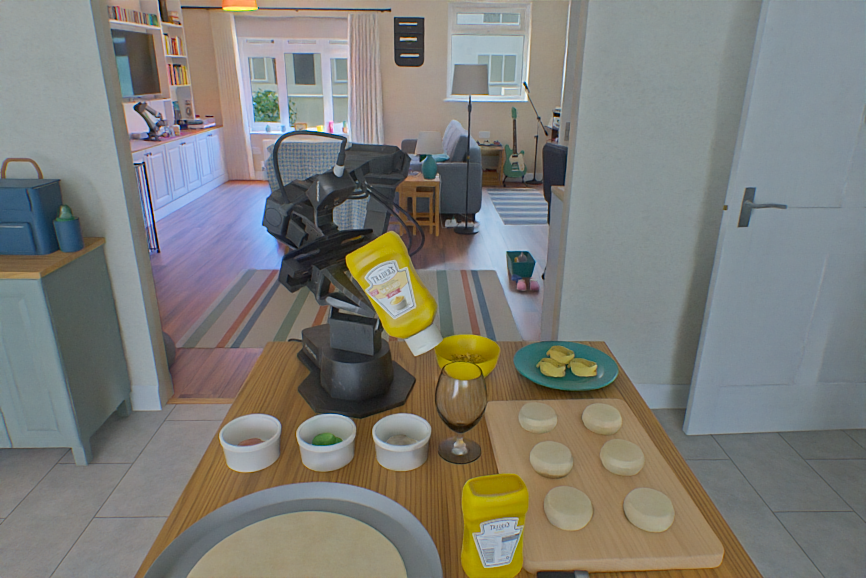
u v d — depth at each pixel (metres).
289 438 0.948
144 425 2.561
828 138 2.119
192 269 4.539
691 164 2.350
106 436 2.482
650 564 0.700
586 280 2.515
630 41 2.183
